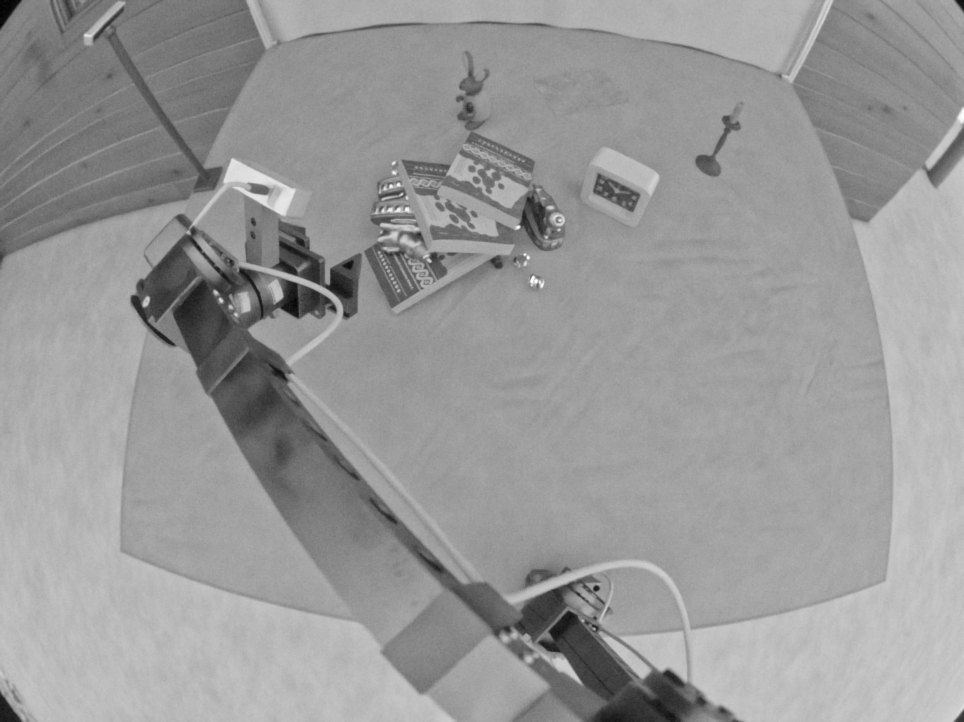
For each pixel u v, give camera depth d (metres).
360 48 0.955
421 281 0.710
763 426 0.677
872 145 1.277
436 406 0.697
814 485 0.644
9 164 1.094
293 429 0.189
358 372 0.713
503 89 0.889
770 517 0.633
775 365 0.707
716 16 0.835
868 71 0.924
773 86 0.930
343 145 0.850
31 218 1.631
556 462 0.671
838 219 0.801
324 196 0.813
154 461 0.670
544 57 0.926
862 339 0.719
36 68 0.662
